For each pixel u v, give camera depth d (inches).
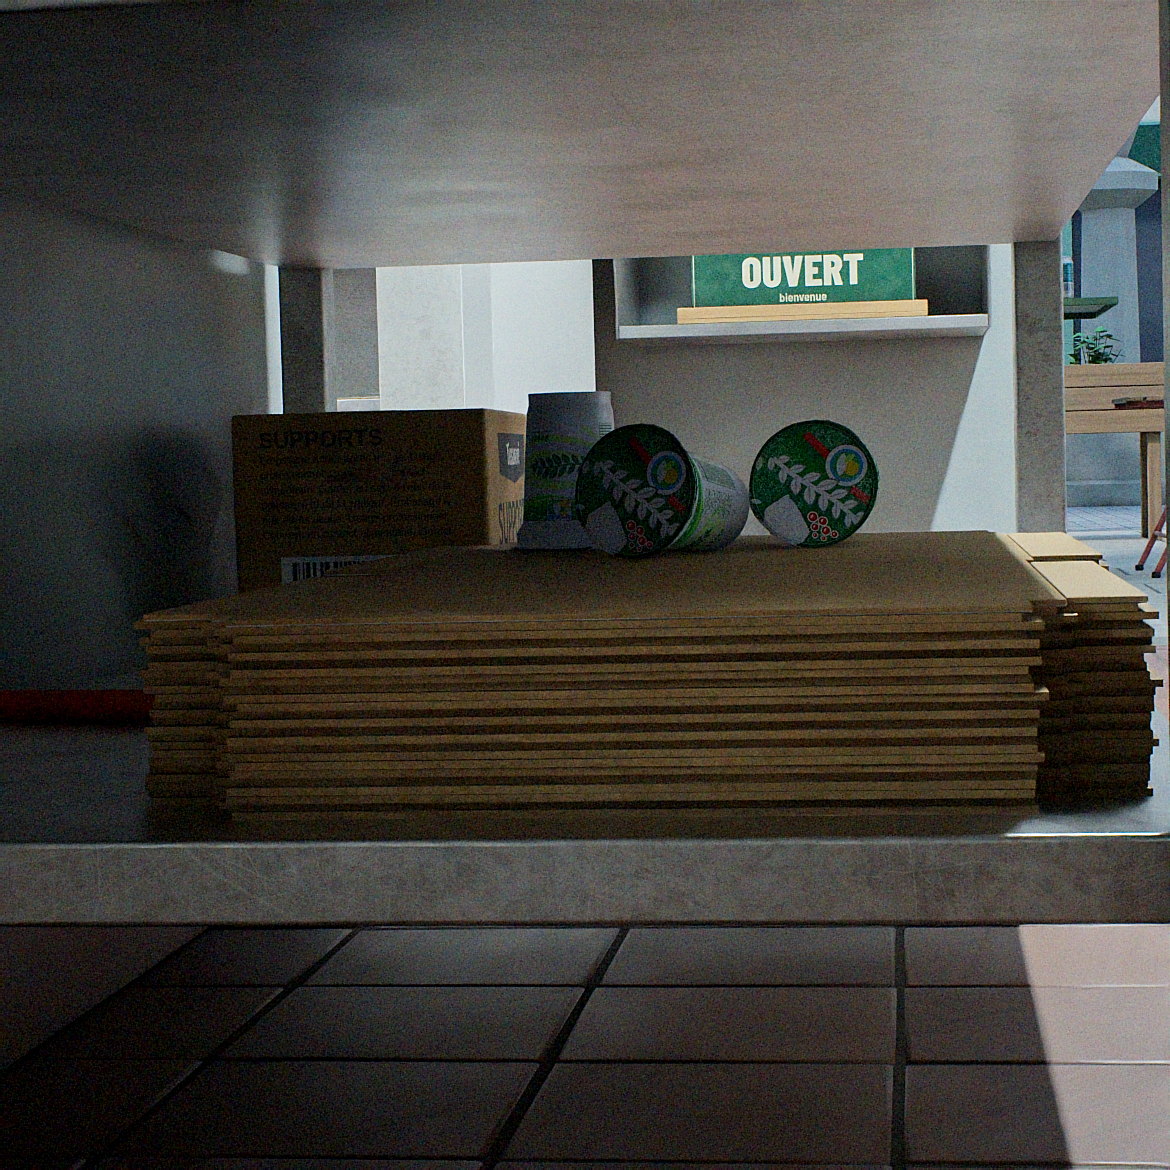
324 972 68.94
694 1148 50.53
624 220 69.16
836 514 57.88
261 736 37.32
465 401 119.11
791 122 49.34
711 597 39.55
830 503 57.92
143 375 70.94
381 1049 59.62
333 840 35.33
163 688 39.11
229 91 43.21
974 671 35.86
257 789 37.21
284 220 66.53
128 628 69.11
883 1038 59.34
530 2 35.50
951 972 66.60
